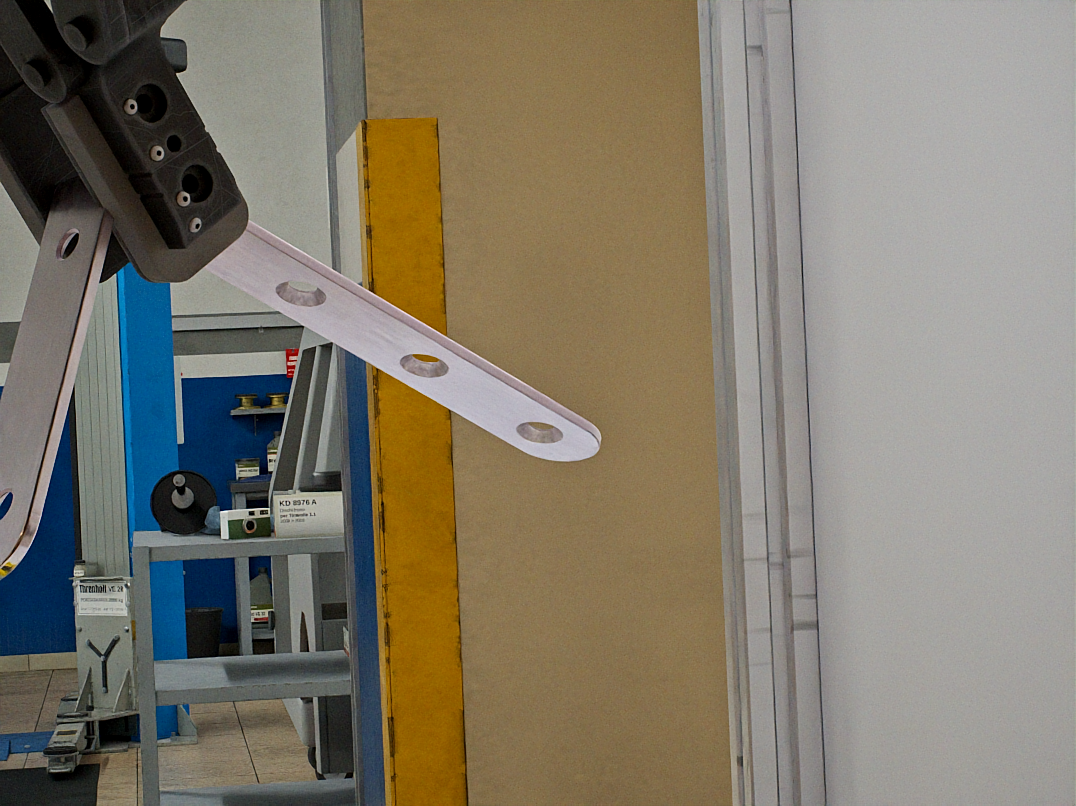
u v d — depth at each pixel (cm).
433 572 201.8
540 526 203.0
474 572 202.4
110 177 48.4
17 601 1405.8
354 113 210.2
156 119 48.3
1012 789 123.8
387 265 201.3
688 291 204.4
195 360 1416.9
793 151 150.2
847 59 141.5
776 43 150.0
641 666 204.0
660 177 204.1
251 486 1361.0
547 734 203.2
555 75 203.1
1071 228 114.5
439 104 202.0
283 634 920.4
